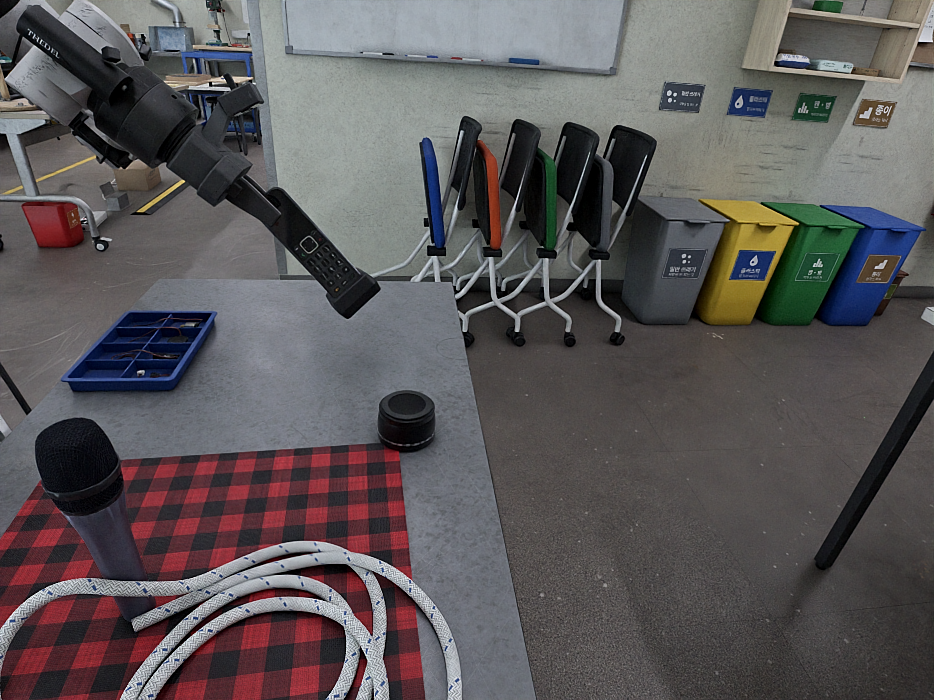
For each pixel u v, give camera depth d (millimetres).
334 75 2221
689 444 1805
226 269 2831
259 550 475
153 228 3316
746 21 2287
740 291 2528
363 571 464
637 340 2432
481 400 1951
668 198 2584
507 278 2622
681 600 1283
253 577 454
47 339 2117
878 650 1194
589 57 2280
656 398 2034
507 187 2343
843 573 1377
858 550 1446
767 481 1669
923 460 1804
